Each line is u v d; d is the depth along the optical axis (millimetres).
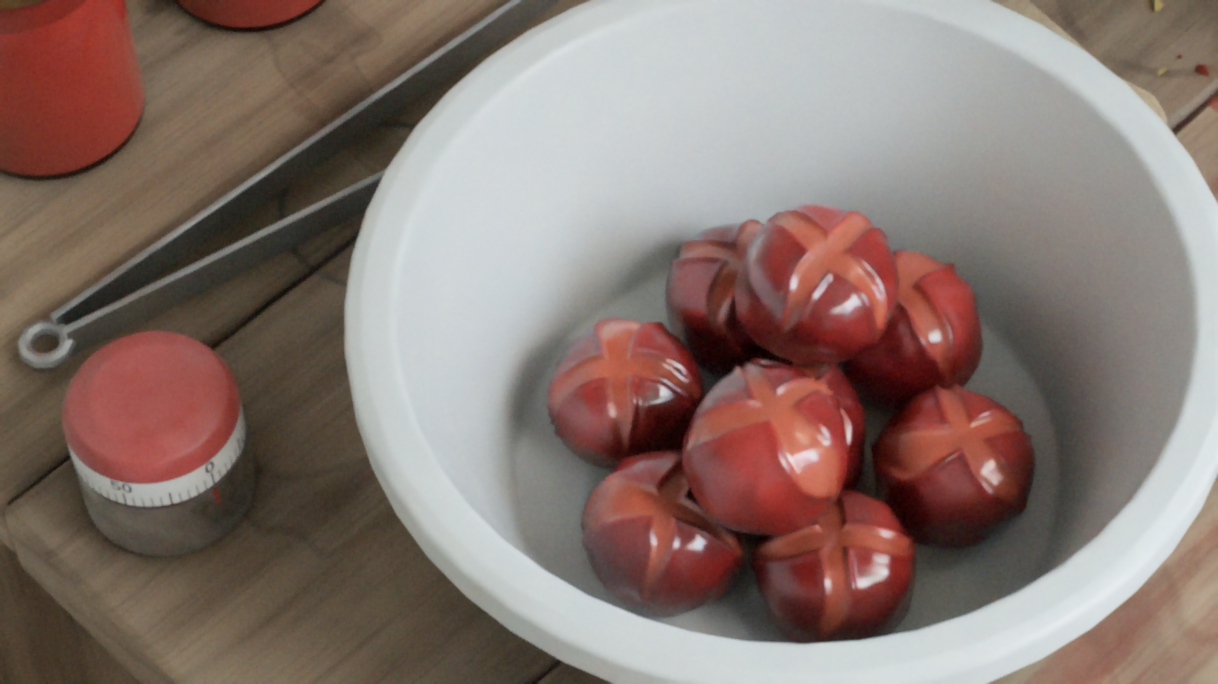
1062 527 1119
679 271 1152
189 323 1200
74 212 1232
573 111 1146
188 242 1213
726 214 1194
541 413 1165
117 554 1142
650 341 1126
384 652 1116
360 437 1168
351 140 1246
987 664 985
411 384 1062
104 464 1098
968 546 1115
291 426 1172
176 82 1269
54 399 1182
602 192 1169
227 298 1206
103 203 1234
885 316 1098
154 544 1131
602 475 1149
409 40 1278
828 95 1166
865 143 1174
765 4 1144
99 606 1133
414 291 1089
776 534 1069
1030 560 1123
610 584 1098
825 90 1165
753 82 1164
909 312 1129
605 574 1096
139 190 1238
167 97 1264
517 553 1009
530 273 1157
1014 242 1159
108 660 1484
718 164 1182
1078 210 1130
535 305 1164
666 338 1130
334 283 1209
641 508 1086
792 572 1076
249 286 1209
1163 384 1071
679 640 989
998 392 1165
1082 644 1109
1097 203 1121
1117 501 1057
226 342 1195
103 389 1108
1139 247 1102
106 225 1228
